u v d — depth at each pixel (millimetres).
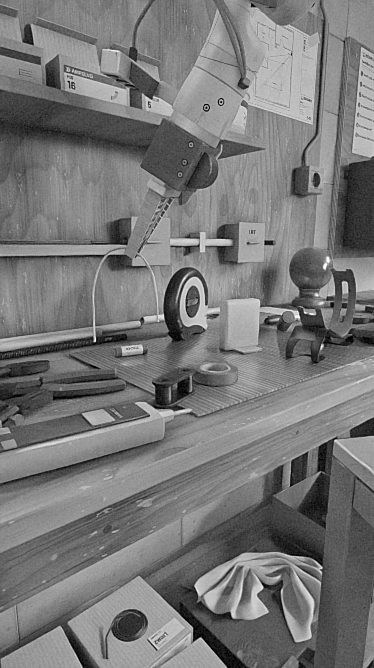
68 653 751
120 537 370
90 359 599
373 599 930
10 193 695
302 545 1075
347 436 1488
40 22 663
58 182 743
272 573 929
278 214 1139
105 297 842
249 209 1064
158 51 825
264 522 1201
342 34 1213
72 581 930
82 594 954
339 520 376
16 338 681
